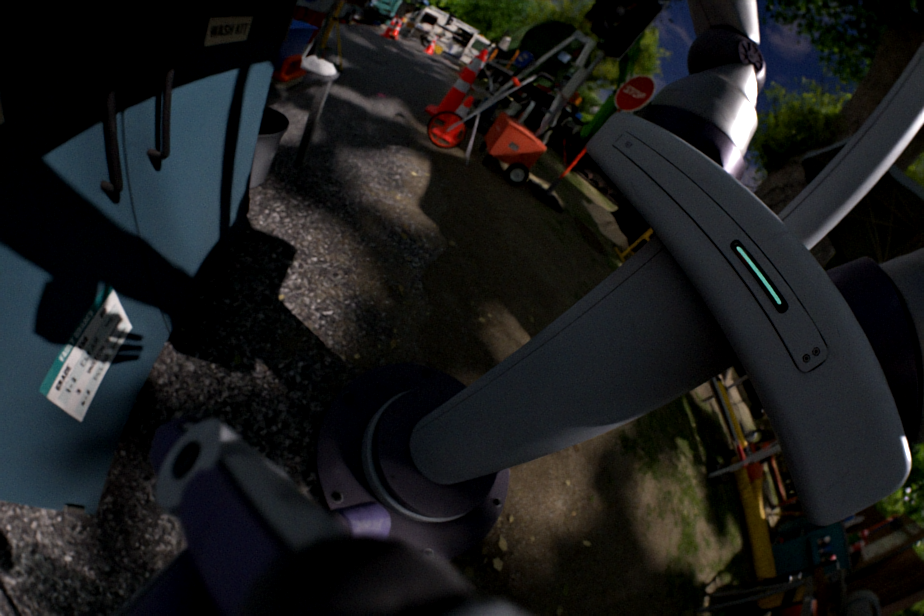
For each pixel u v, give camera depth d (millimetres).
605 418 306
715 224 155
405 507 545
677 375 240
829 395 82
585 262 2354
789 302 108
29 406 128
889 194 657
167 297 463
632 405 282
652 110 258
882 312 66
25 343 125
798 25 2431
